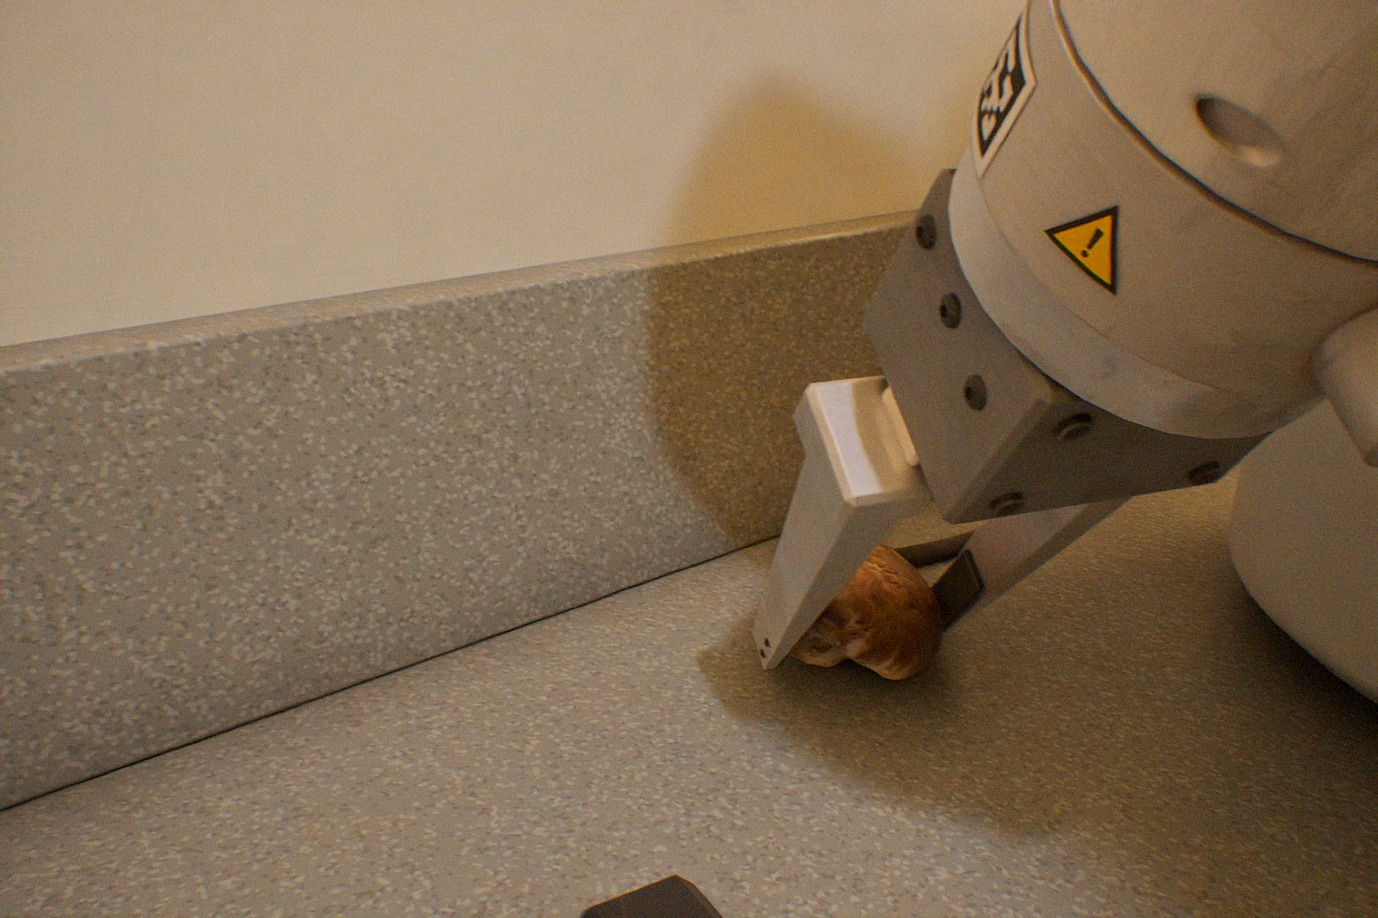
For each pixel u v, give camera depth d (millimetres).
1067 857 261
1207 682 328
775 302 381
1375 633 291
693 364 366
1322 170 138
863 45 400
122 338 266
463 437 322
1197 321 161
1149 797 281
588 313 336
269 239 293
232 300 291
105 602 273
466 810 274
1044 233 169
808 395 237
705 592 376
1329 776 289
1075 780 287
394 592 321
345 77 293
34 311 264
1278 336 159
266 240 292
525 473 338
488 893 249
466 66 313
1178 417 181
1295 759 295
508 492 336
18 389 249
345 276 308
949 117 437
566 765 291
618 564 370
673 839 266
